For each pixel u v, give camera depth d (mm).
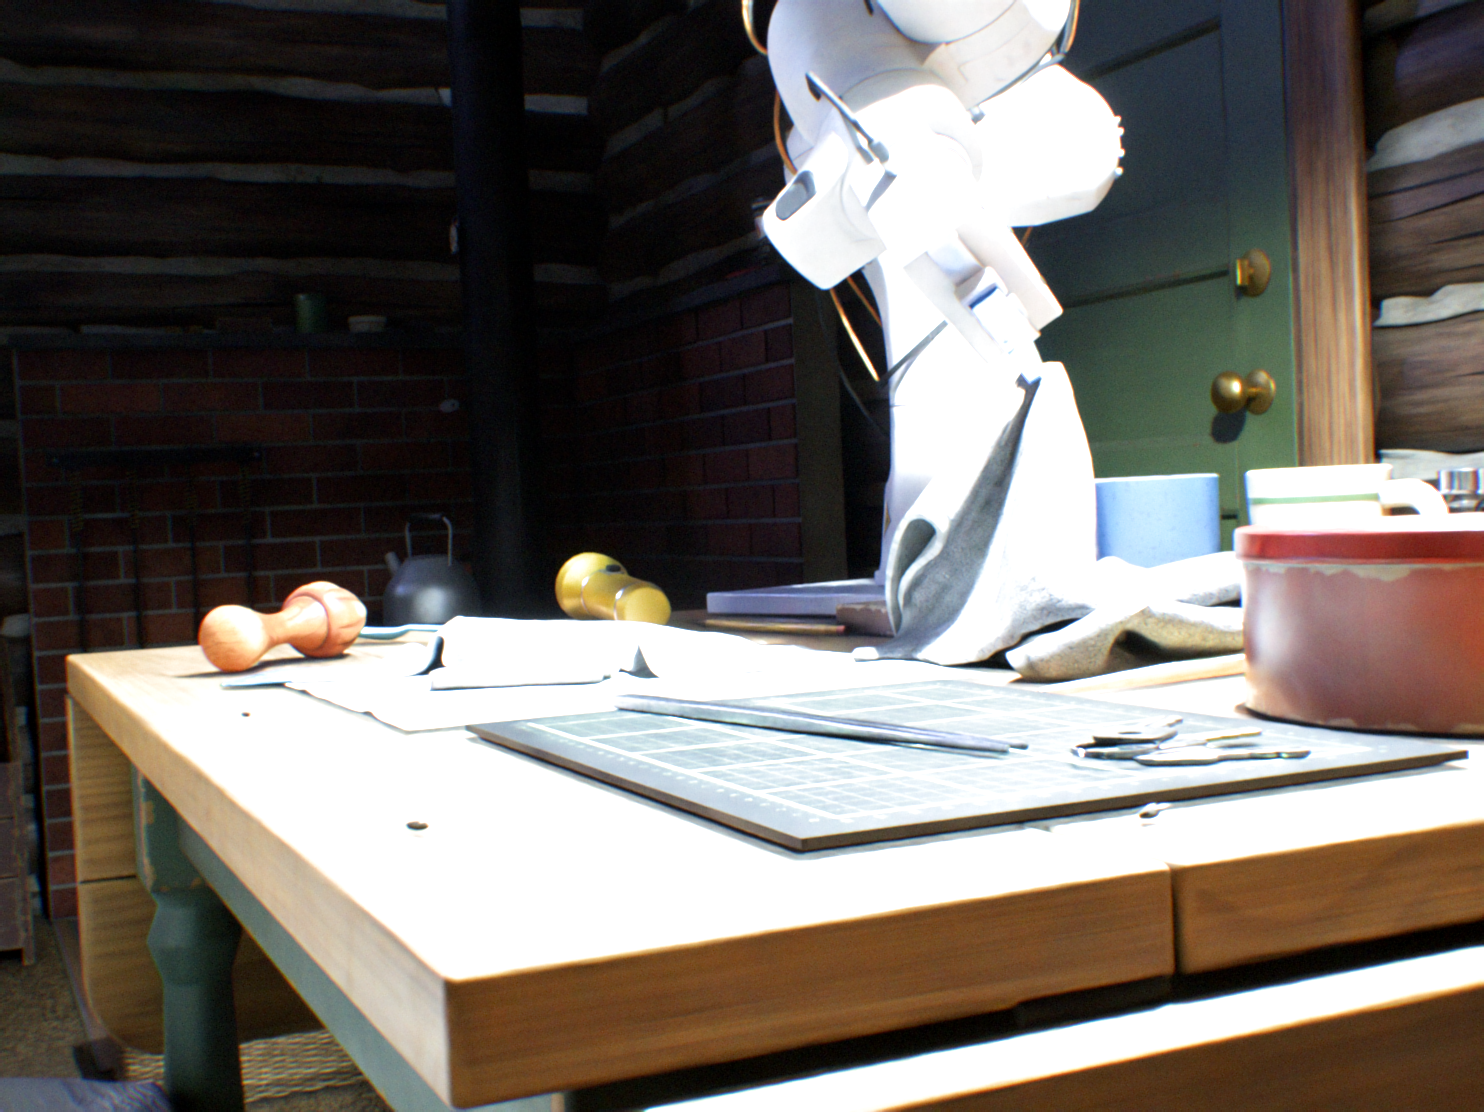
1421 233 2008
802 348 3209
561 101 4399
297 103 4123
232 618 1038
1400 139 2055
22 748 3889
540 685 873
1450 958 432
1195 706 703
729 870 426
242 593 3955
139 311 3975
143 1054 2488
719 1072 411
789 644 1092
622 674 912
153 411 3871
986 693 728
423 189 4254
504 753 653
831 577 3243
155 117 3973
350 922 418
